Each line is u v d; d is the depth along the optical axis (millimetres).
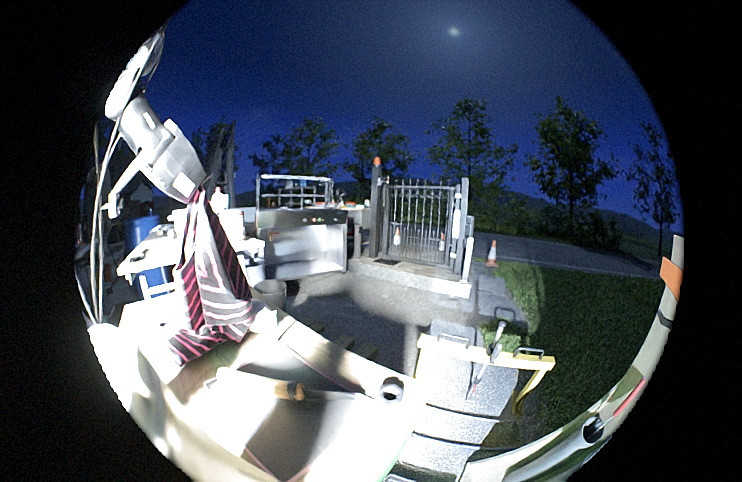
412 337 1277
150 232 606
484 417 529
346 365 228
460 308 1683
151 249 344
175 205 4609
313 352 246
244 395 131
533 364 507
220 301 179
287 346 248
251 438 78
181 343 131
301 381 182
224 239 256
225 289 185
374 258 2745
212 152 2267
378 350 1130
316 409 144
